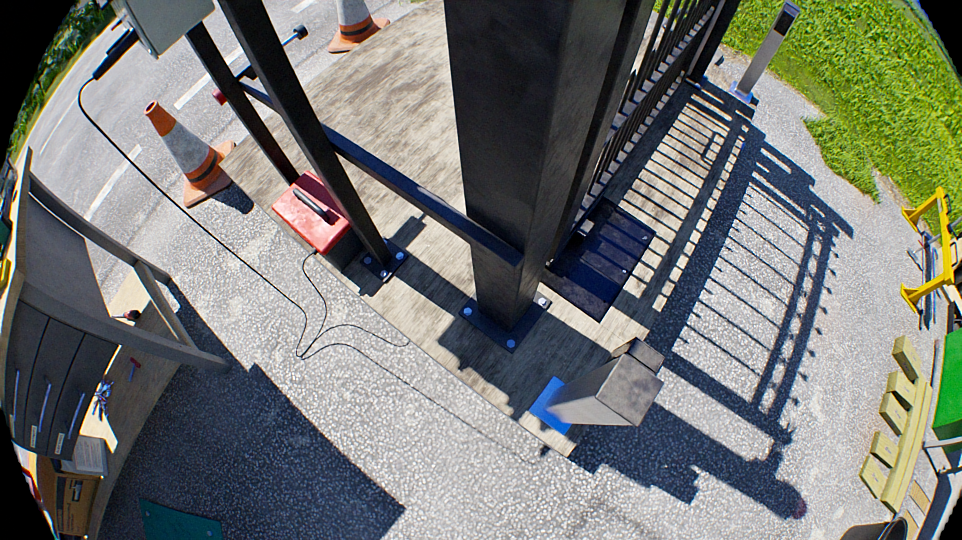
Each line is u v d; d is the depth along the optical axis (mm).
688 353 1099
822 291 1175
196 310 1123
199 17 279
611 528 925
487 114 304
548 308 966
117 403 802
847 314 1143
